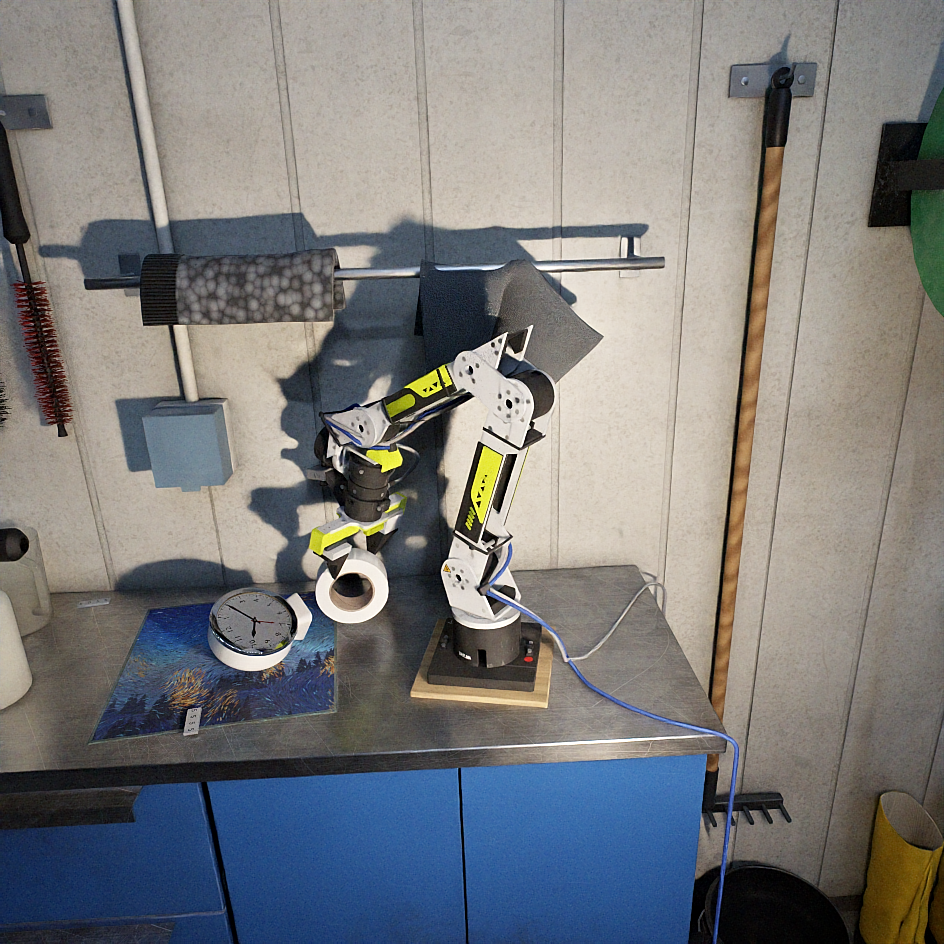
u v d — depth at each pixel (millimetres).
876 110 1060
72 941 962
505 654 992
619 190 1084
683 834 965
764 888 1438
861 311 1161
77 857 937
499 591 1003
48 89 1009
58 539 1242
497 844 958
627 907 1007
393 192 1072
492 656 986
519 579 1263
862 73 1042
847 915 1616
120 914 974
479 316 993
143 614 1196
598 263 1005
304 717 946
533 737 897
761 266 1085
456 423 1198
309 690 993
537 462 1228
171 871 952
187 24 988
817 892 1373
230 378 1158
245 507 1235
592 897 998
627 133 1057
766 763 1472
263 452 1203
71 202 1060
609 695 957
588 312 1144
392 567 1285
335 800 922
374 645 1092
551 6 998
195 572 1273
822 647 1380
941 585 1343
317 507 1240
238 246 1090
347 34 1000
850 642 1378
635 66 1028
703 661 1380
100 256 1087
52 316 1118
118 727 936
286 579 1285
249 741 907
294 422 1187
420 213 1084
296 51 1005
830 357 1185
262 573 1279
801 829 1537
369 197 1073
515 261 999
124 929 976
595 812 946
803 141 1070
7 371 1140
